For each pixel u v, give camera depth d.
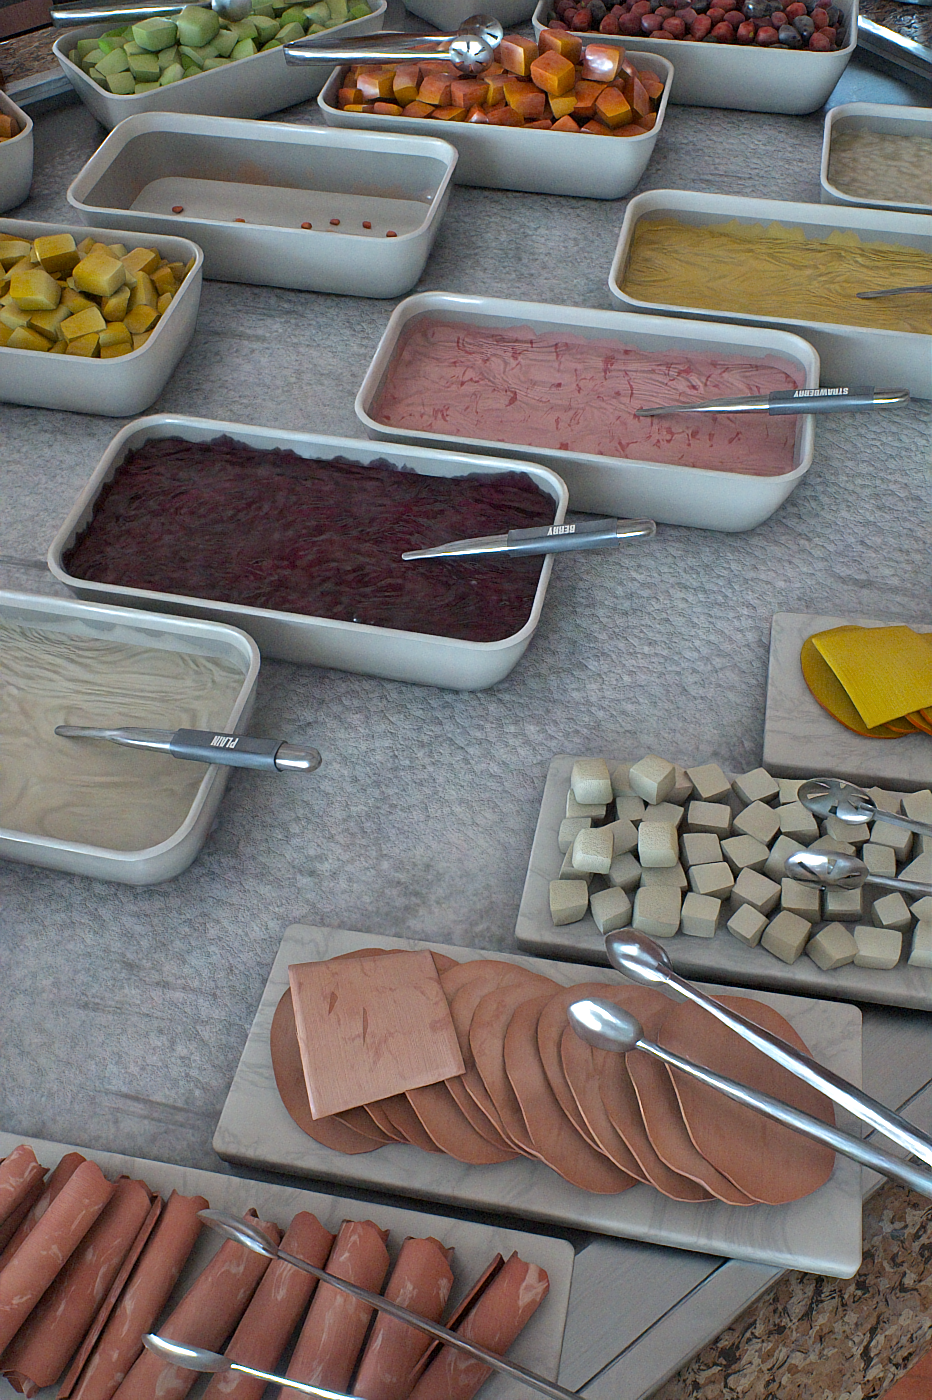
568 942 0.669
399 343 0.945
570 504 0.893
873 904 0.654
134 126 1.137
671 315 0.944
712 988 0.644
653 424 0.898
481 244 1.125
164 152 1.160
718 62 1.211
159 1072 0.656
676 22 1.223
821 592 0.856
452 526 0.825
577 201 1.166
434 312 0.964
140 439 0.875
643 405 0.911
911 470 0.930
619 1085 0.590
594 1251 0.584
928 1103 0.612
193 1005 0.679
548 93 1.117
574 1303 0.570
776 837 0.704
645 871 0.678
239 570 0.804
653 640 0.833
